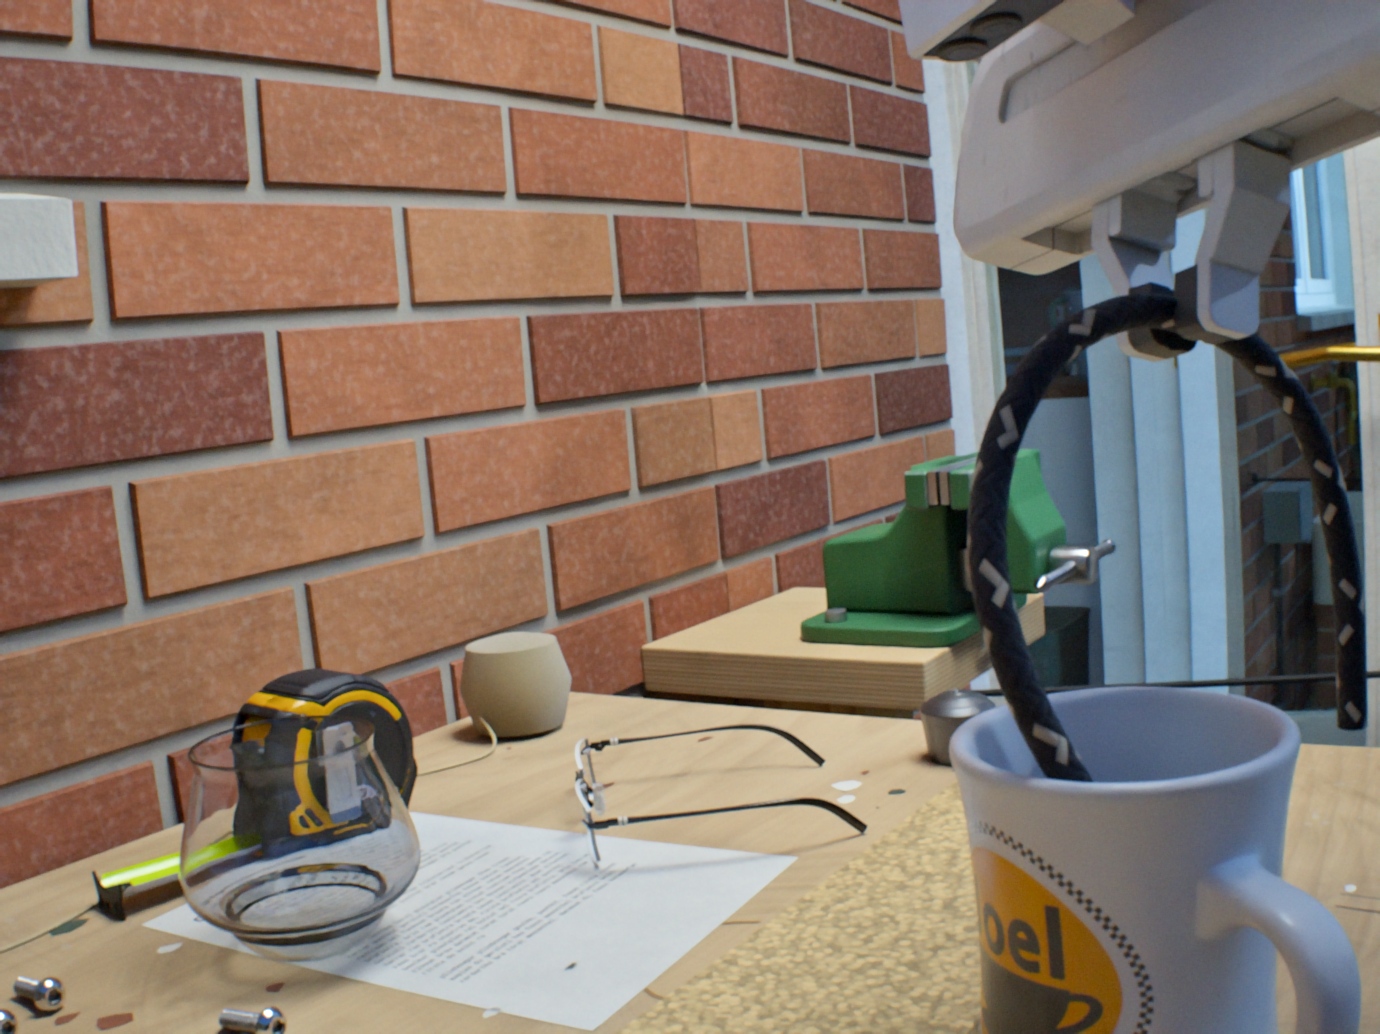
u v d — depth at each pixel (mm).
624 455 1060
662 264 1104
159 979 509
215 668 743
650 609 1090
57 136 659
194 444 734
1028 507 991
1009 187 424
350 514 829
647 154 1089
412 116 873
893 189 1460
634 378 1071
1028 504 993
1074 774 310
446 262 901
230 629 752
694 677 1046
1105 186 380
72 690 666
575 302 1019
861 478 1385
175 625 720
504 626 943
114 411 691
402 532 865
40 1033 462
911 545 1020
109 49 688
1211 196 347
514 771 764
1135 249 388
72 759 665
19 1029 465
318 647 806
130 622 702
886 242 1441
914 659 946
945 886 505
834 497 1338
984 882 336
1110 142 377
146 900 595
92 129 677
